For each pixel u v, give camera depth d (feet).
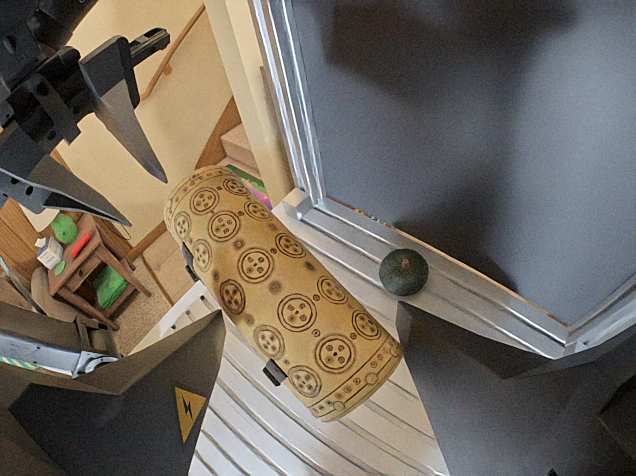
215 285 0.292
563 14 0.317
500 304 1.160
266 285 0.270
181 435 0.182
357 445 0.910
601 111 0.406
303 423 1.035
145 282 5.362
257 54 2.414
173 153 5.477
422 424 0.913
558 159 0.629
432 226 1.327
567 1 0.282
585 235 0.682
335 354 0.242
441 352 0.207
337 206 1.717
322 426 0.985
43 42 0.264
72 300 3.574
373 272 1.404
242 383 1.146
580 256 0.744
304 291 0.269
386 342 0.262
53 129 0.299
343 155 1.414
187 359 0.217
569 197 0.669
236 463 0.931
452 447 0.171
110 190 4.650
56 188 0.264
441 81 0.775
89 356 0.775
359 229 1.605
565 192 0.673
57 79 0.279
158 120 4.794
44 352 0.607
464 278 1.287
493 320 1.119
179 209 0.316
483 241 1.138
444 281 1.301
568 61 0.400
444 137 0.937
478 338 0.192
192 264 0.316
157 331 1.372
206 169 0.337
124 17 2.958
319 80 1.133
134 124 0.329
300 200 1.627
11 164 0.209
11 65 0.189
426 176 1.139
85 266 3.664
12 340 0.485
